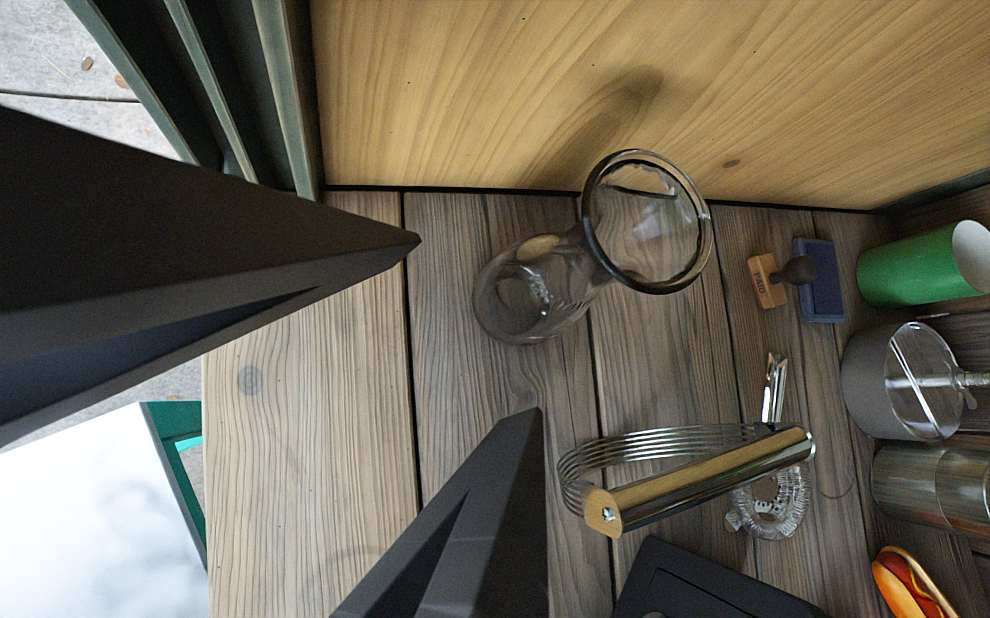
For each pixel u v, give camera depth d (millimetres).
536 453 73
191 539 399
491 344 364
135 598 379
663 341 405
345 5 184
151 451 403
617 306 399
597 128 303
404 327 349
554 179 378
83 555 375
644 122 299
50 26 1097
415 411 347
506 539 56
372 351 339
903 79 262
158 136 1121
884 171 401
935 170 407
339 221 63
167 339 57
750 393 422
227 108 194
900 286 446
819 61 241
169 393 1031
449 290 363
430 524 70
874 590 423
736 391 417
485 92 256
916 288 434
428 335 353
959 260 447
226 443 302
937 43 233
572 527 355
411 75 235
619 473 373
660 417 391
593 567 354
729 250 444
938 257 409
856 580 420
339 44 207
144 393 1016
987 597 461
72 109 1077
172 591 387
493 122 287
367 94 247
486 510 62
